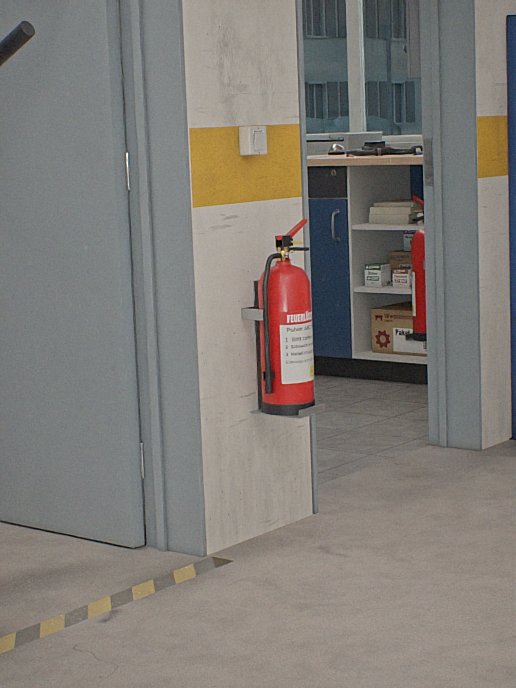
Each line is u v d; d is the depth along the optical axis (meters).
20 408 4.397
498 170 5.235
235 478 4.181
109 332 4.118
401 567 3.921
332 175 6.666
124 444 4.141
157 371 4.083
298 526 4.357
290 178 4.296
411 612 3.561
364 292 6.783
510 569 3.867
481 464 5.042
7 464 4.469
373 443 5.433
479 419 5.228
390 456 5.214
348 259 6.687
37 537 4.348
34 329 4.311
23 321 4.336
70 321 4.211
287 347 4.098
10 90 4.237
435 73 5.129
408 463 5.098
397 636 3.400
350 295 6.718
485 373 5.249
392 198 6.917
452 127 5.131
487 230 5.200
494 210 5.230
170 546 4.153
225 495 4.150
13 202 4.294
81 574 3.969
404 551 4.065
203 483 4.066
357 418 5.899
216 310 4.071
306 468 4.443
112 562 4.068
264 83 4.176
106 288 4.102
